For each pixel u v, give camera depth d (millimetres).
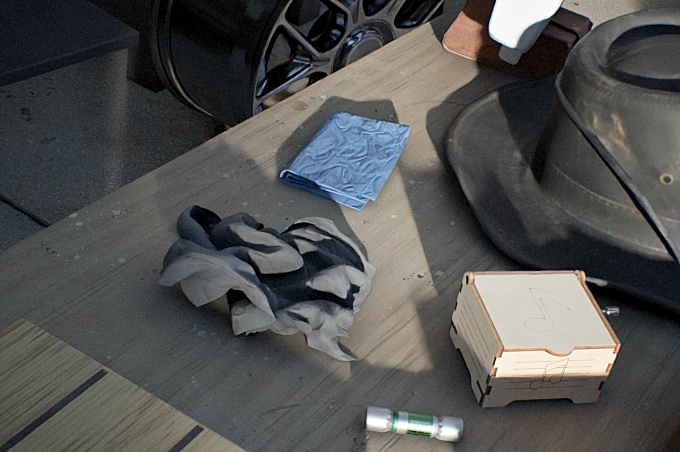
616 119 742
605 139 753
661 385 678
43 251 691
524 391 637
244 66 1880
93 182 2022
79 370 561
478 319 640
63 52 859
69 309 652
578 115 766
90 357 624
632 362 691
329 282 666
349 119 855
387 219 775
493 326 625
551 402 651
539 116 912
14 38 865
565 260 758
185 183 773
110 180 2035
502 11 875
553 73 967
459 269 741
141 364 625
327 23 1961
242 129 840
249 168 800
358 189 780
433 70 964
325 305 654
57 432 527
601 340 629
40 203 1948
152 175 774
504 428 628
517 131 890
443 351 673
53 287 666
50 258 687
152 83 2293
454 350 675
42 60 845
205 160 799
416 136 871
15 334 575
